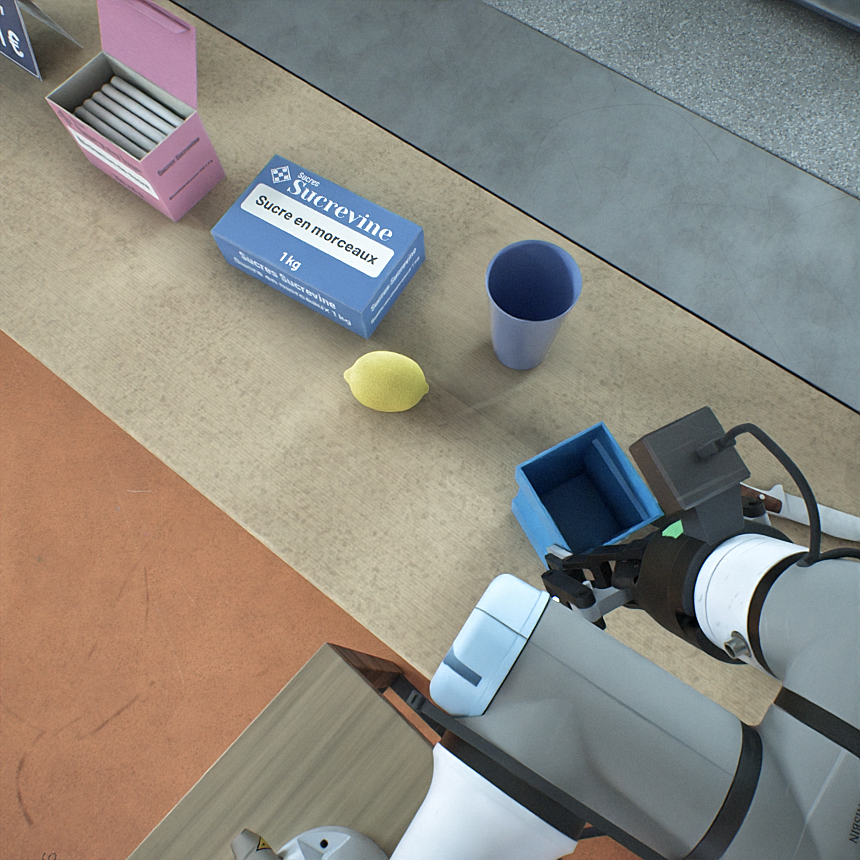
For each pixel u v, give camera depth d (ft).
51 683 4.688
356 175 2.428
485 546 1.966
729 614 1.077
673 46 2.604
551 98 2.529
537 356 2.051
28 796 4.451
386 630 1.892
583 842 4.293
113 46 2.221
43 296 2.285
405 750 2.072
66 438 5.304
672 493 1.141
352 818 2.013
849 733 0.814
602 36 2.629
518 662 0.861
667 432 1.164
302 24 2.686
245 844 1.845
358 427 2.100
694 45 2.603
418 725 4.546
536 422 2.093
